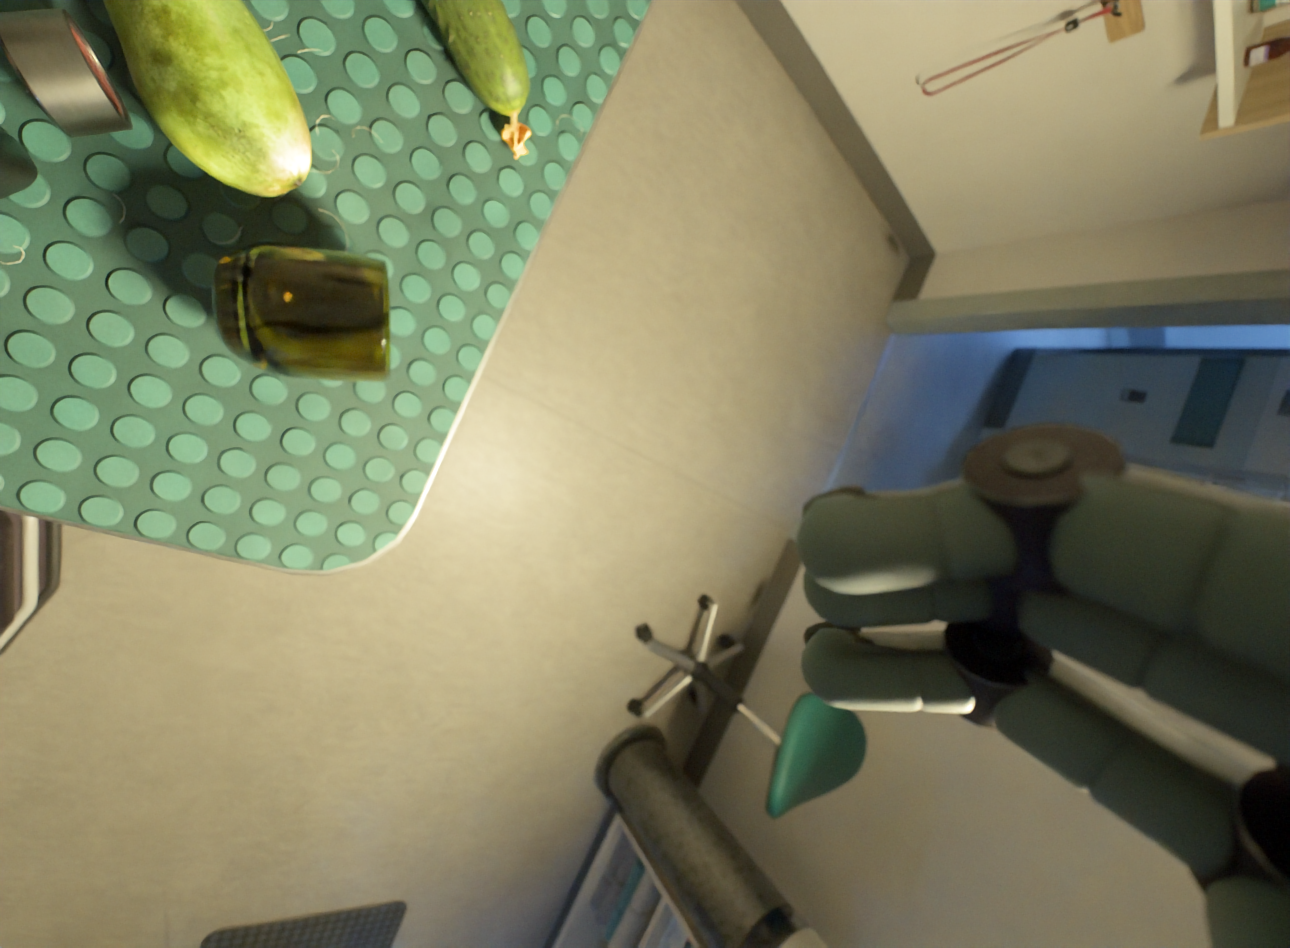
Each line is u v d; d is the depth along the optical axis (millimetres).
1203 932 821
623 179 1202
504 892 1570
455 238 342
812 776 1198
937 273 1803
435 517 1155
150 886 999
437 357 355
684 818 1382
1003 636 64
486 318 367
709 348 1478
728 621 1847
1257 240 1097
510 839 1527
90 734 886
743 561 1808
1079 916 960
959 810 1196
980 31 1064
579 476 1342
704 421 1538
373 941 1332
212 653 970
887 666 70
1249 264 1096
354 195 304
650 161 1228
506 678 1372
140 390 271
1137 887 911
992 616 63
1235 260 1121
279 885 1156
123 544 853
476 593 1260
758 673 1814
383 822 1271
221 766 1026
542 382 1218
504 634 1334
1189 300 1170
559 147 365
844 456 1998
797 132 1462
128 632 886
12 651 798
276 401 309
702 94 1260
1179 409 2016
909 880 1221
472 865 1469
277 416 311
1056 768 58
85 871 926
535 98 347
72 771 882
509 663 1365
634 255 1269
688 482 1564
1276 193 1070
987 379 2560
